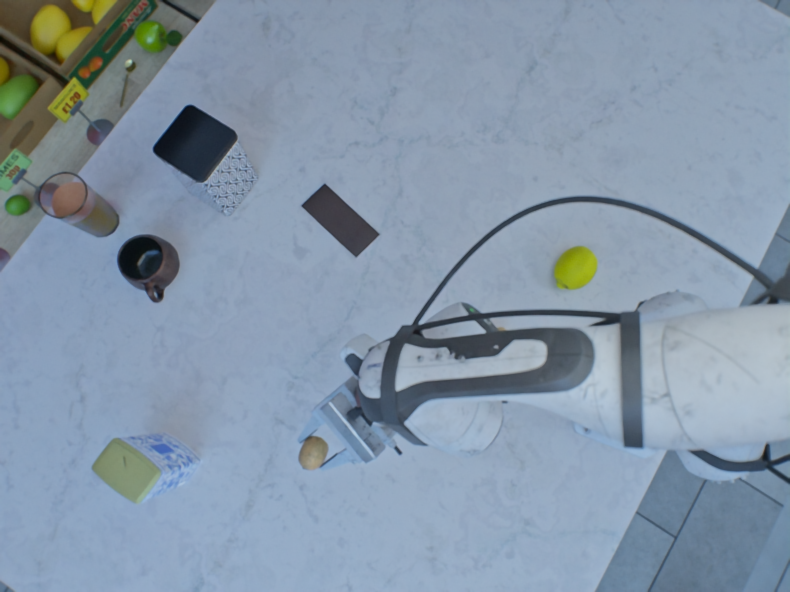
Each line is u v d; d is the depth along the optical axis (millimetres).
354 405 733
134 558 995
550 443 1049
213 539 1004
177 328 1078
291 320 1085
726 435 404
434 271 1110
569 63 1207
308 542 1006
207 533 1006
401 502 1023
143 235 1029
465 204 1139
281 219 1125
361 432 670
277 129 1164
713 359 397
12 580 984
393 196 1139
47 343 1068
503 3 1233
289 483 1026
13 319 1075
